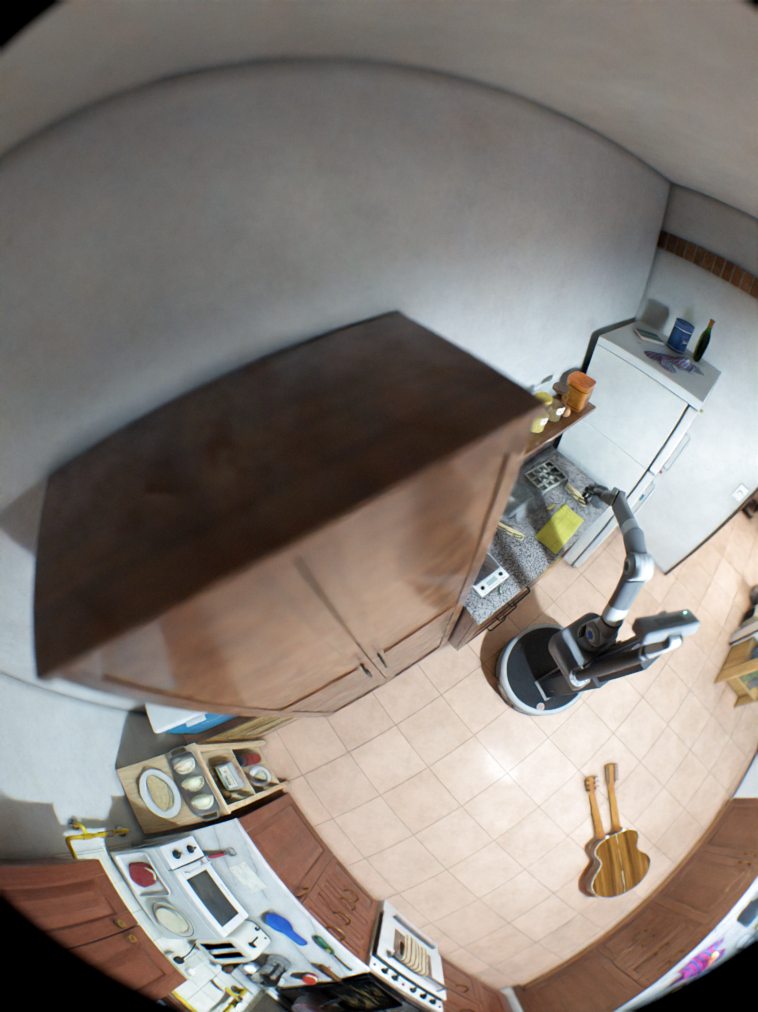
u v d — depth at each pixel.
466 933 0.594
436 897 0.848
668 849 0.723
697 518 1.821
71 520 0.376
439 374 0.577
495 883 0.890
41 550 0.333
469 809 1.302
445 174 0.563
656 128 0.359
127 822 0.538
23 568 0.473
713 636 1.793
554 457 1.936
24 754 0.334
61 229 0.236
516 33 0.158
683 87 0.132
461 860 1.047
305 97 0.313
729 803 0.750
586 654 1.179
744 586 2.007
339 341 0.673
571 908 0.607
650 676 1.720
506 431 0.494
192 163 0.310
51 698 0.681
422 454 0.450
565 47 0.163
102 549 0.347
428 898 0.845
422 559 0.680
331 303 0.661
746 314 1.021
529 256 0.877
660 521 2.144
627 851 0.773
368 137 0.428
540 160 0.627
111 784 0.650
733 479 1.474
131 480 0.431
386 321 0.732
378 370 0.589
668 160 0.590
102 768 0.679
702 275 1.144
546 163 0.642
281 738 1.614
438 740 1.633
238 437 0.484
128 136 0.206
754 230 0.723
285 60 0.235
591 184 0.769
